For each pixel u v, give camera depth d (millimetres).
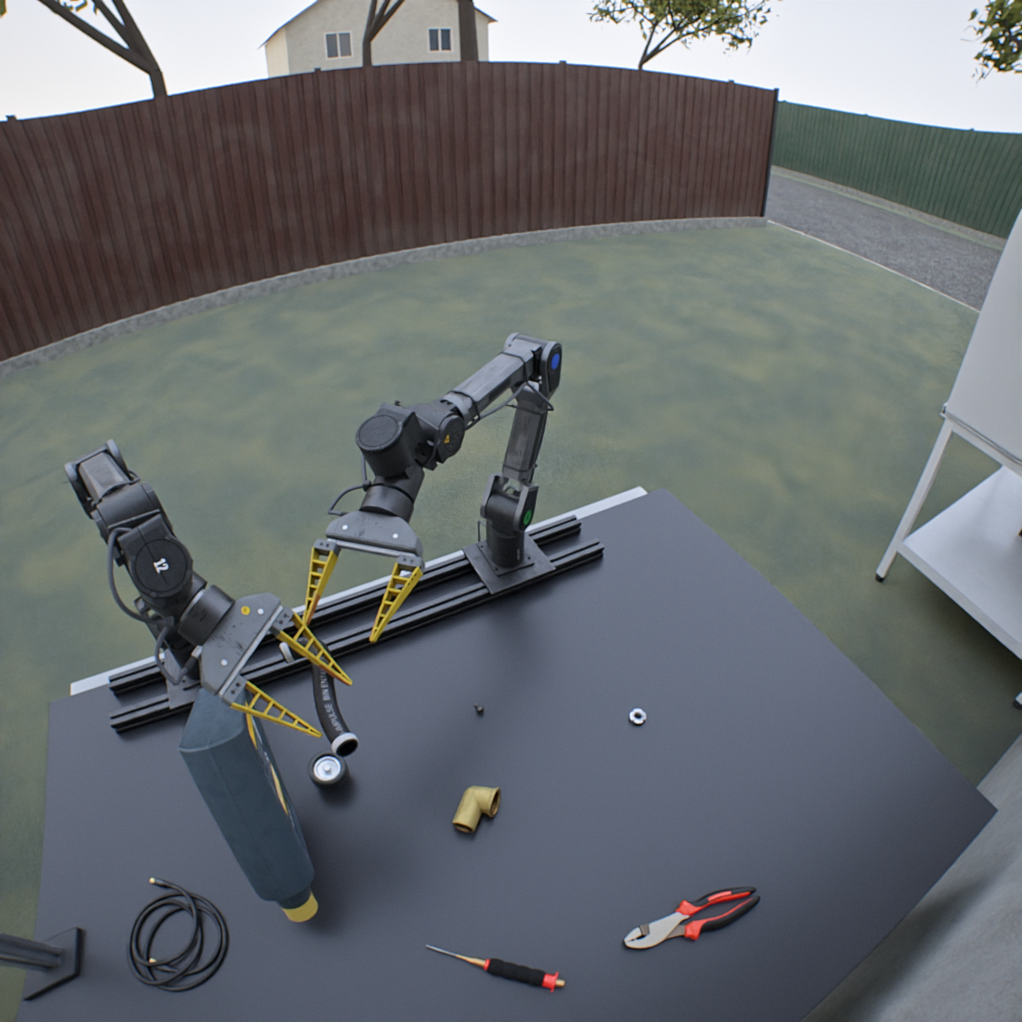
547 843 774
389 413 710
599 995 601
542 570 1147
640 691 971
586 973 625
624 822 793
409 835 784
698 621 1084
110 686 925
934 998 523
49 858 698
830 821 758
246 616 576
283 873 599
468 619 1102
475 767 871
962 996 489
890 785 788
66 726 882
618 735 908
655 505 1350
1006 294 1413
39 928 626
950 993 509
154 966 594
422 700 966
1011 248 1354
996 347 1498
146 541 483
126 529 494
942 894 819
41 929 626
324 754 838
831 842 731
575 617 1102
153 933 636
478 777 858
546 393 985
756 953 623
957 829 713
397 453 698
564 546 1250
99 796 787
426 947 656
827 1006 744
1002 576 1919
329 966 628
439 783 850
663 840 767
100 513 516
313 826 788
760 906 673
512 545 1111
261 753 655
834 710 912
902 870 679
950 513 2231
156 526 492
